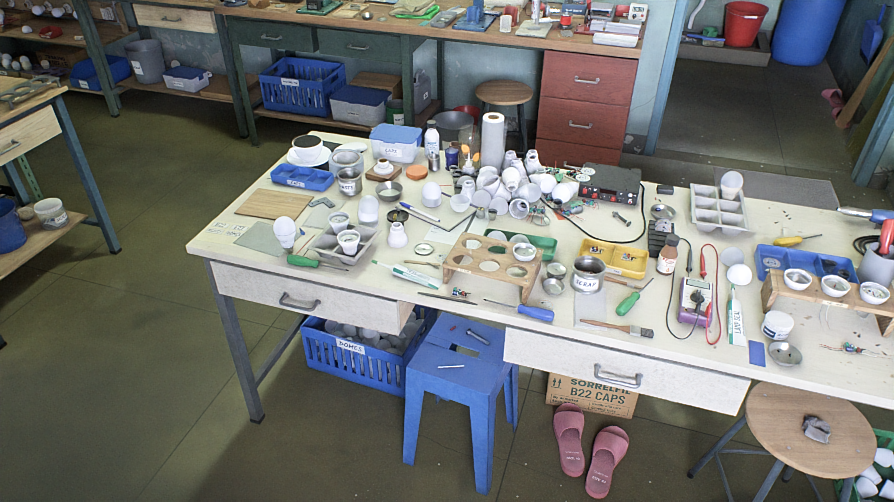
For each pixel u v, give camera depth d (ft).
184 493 6.311
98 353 7.856
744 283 5.020
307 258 5.217
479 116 11.213
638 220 5.781
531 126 12.312
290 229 5.185
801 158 11.824
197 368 7.651
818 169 11.491
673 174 11.361
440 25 9.600
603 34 9.192
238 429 6.931
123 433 6.893
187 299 8.667
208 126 12.986
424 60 12.217
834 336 4.575
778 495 6.276
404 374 6.995
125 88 13.779
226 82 13.050
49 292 8.793
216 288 5.796
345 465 6.564
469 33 9.493
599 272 5.039
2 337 7.901
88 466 6.562
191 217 10.289
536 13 9.224
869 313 4.643
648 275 5.141
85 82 13.617
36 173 11.454
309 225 5.717
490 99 10.285
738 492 6.303
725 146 12.218
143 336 8.093
